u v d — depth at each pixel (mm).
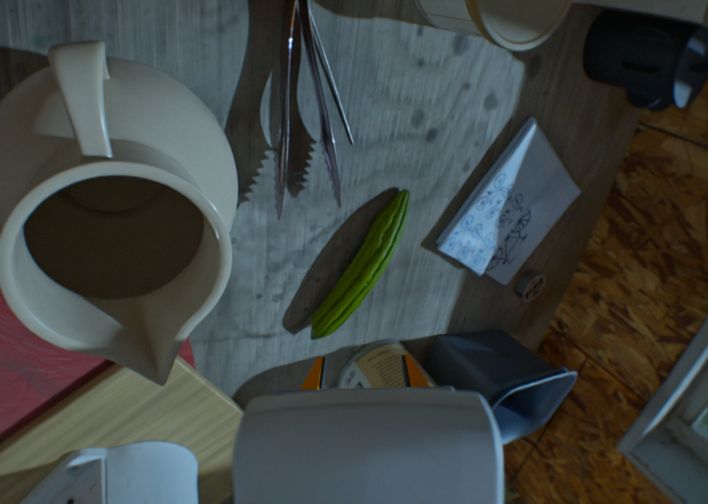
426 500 91
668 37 374
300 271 428
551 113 492
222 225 175
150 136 182
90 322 183
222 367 444
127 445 411
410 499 91
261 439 93
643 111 597
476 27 301
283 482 92
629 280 661
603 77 464
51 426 356
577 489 798
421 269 523
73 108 136
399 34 347
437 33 364
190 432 449
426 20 352
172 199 302
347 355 539
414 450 91
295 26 304
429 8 327
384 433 92
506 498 681
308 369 515
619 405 702
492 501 91
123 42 255
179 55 276
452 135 434
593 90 510
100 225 286
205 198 165
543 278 656
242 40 291
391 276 502
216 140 219
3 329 305
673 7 331
